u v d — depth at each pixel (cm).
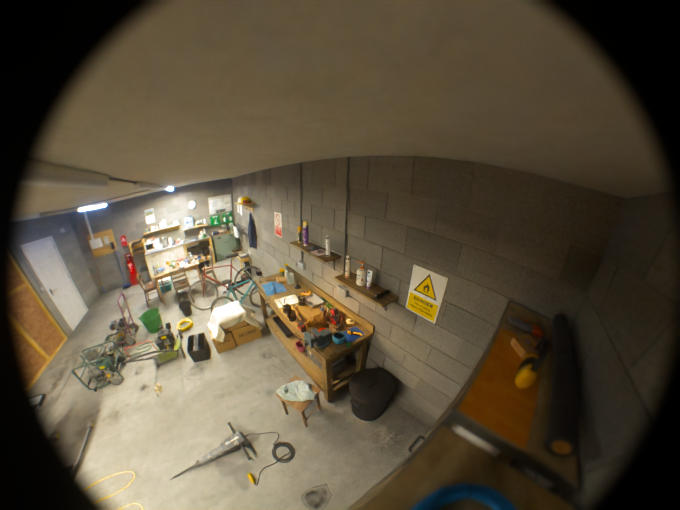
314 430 183.6
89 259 296.0
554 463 23.8
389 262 176.6
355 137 86.8
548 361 55.8
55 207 100.6
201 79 19.9
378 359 222.4
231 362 256.8
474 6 7.8
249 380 234.8
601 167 29.1
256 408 198.5
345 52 19.0
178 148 60.8
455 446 36.2
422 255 149.9
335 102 41.3
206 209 529.8
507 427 37.2
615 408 21.2
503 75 16.4
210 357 256.4
